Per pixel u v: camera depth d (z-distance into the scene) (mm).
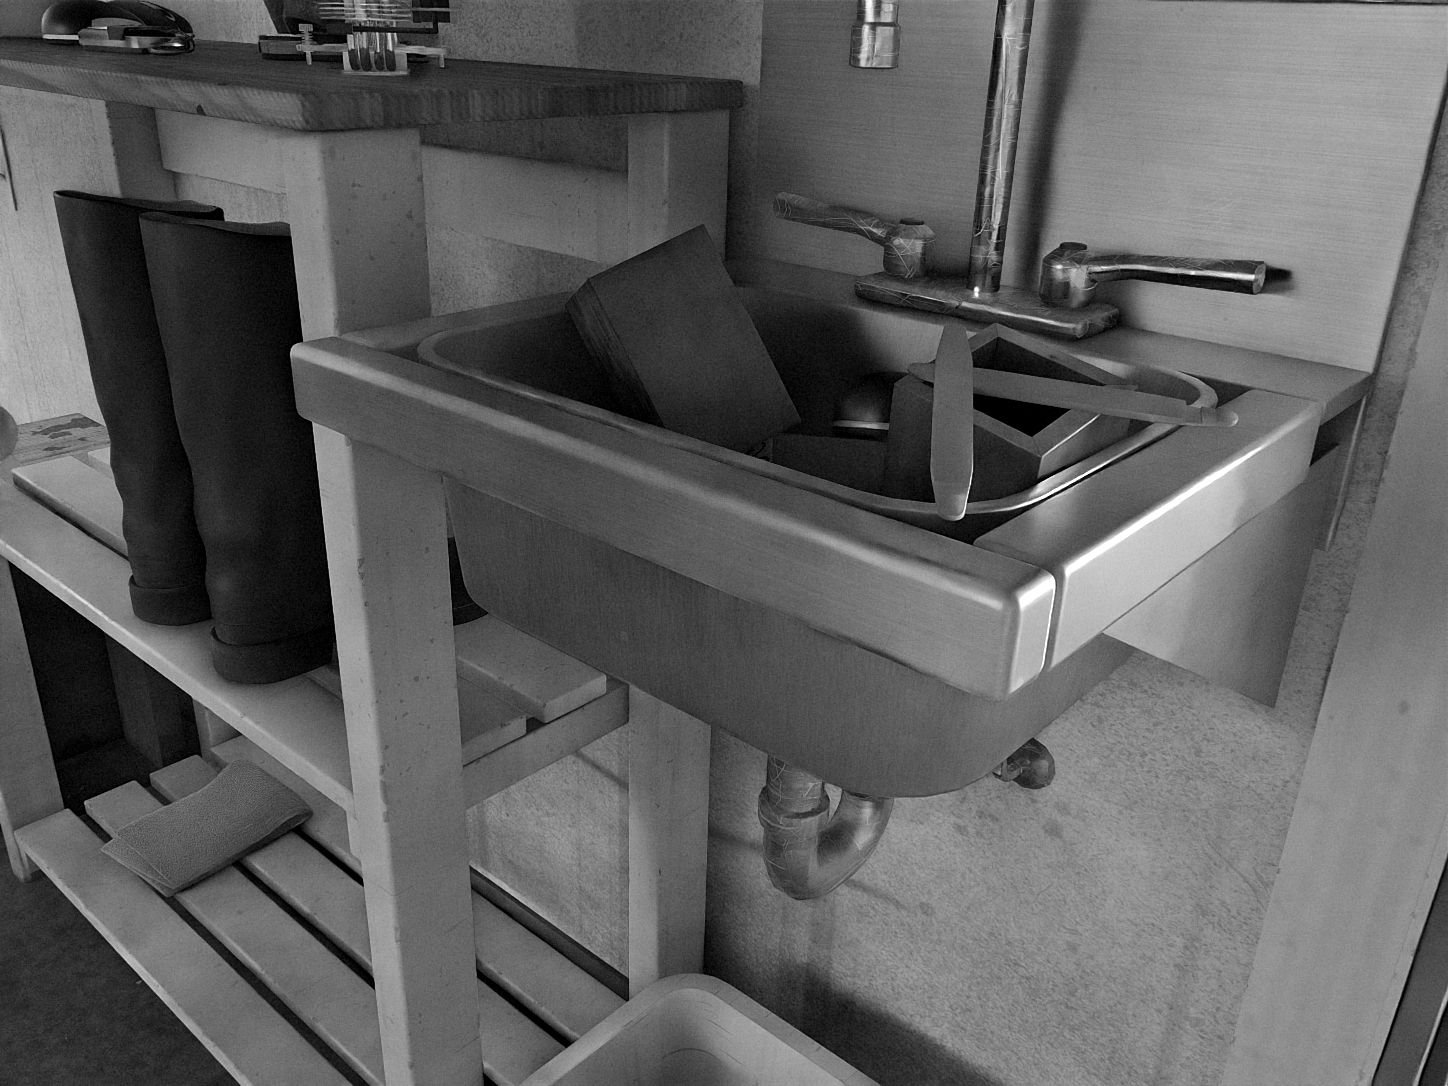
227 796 1508
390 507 717
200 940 1310
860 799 766
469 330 639
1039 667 390
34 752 1466
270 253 830
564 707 945
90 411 1790
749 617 493
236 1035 1192
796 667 485
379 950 851
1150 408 469
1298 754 708
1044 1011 894
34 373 1898
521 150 1005
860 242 795
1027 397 476
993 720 489
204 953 1293
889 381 614
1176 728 756
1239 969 775
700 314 636
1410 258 598
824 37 769
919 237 713
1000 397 479
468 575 633
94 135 1522
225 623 922
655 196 820
